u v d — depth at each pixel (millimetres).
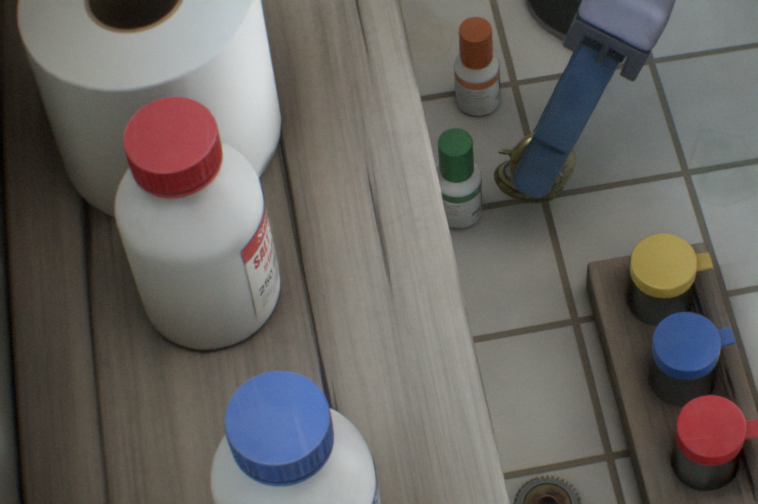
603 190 1250
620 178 1255
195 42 745
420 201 820
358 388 769
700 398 1079
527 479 1134
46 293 796
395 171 829
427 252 805
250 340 782
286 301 793
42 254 807
